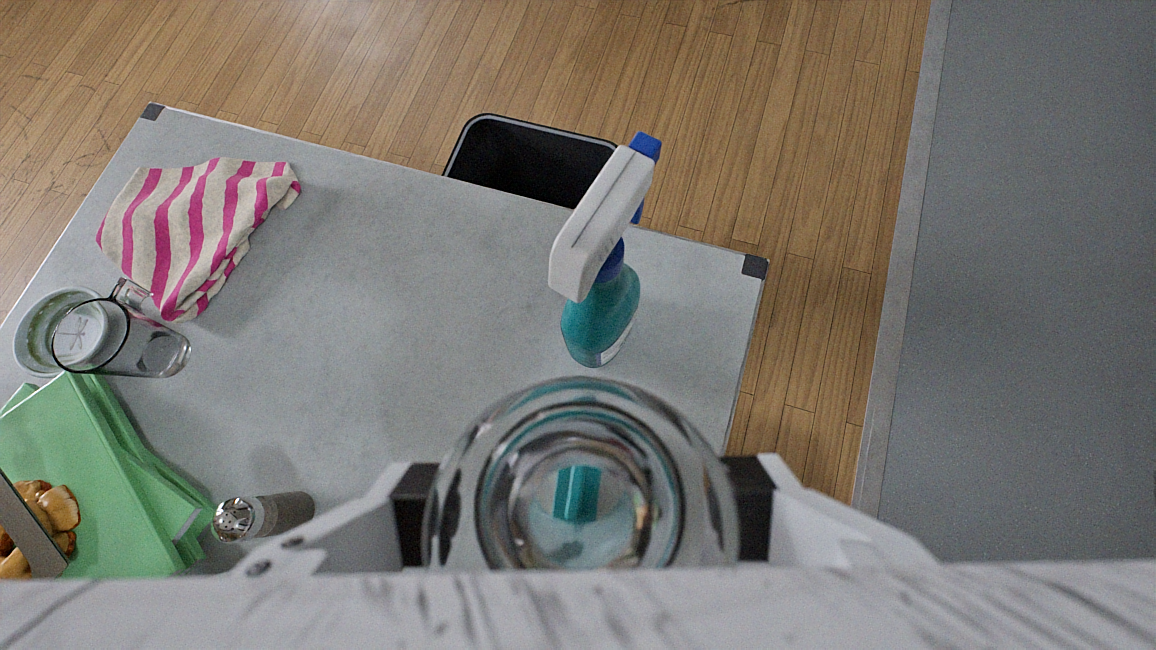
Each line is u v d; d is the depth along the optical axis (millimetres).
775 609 57
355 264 501
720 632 54
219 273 492
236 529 350
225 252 486
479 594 61
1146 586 59
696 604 58
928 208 1291
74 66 1582
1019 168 1311
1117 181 1286
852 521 85
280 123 1476
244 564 79
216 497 441
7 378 484
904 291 1228
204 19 1613
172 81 1544
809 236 1285
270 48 1563
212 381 473
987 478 1097
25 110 1540
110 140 1490
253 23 1597
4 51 1617
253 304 494
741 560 102
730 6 1518
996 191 1295
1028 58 1409
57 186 1451
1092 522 1062
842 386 1171
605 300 338
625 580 63
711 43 1481
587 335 367
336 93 1498
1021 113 1358
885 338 1196
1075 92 1369
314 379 468
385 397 460
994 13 1460
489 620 57
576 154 905
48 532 385
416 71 1507
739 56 1462
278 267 504
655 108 1424
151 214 505
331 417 457
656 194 1343
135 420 466
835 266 1258
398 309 484
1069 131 1335
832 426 1146
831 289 1241
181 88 1534
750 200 1324
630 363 457
